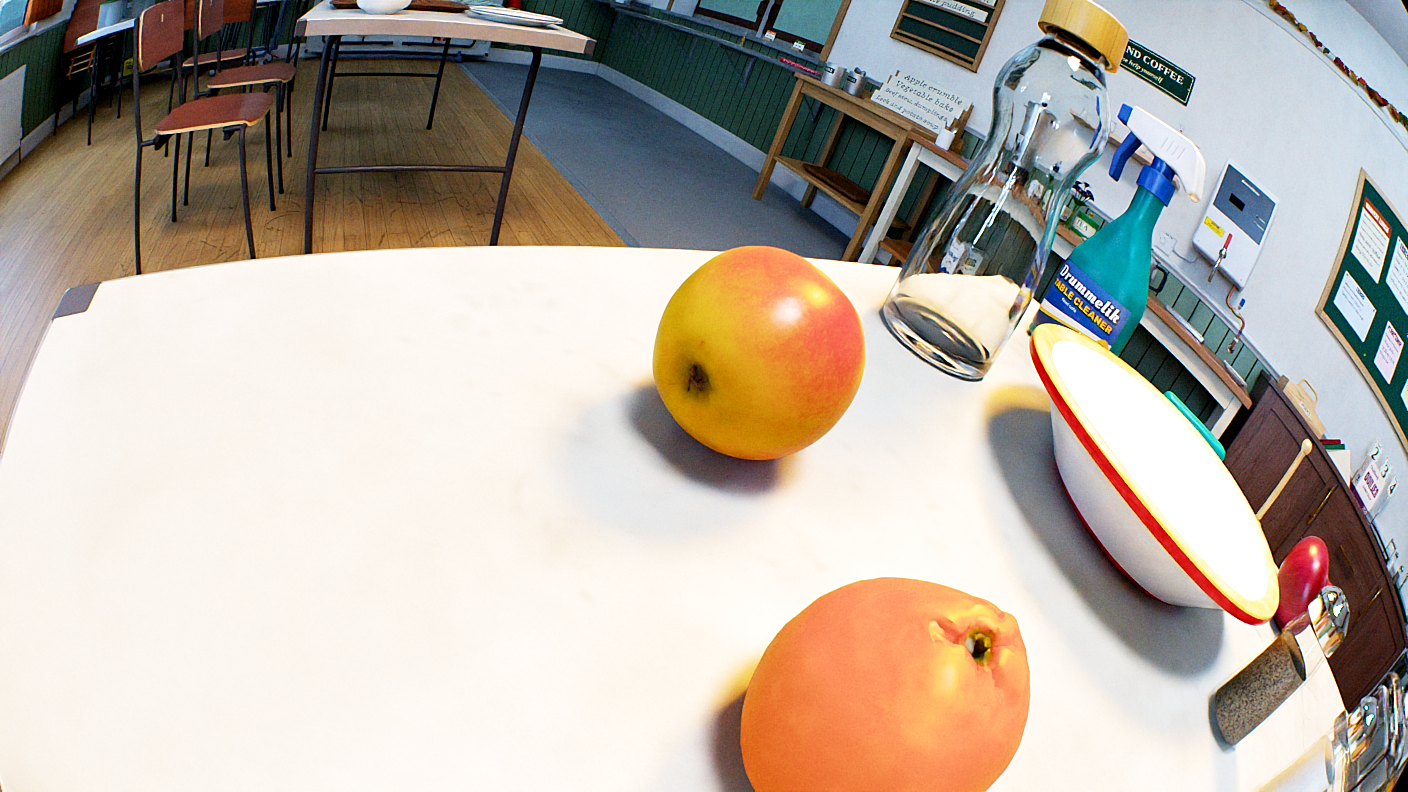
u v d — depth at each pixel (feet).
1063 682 0.451
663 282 0.840
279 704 0.244
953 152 7.735
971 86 7.844
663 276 0.856
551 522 0.449
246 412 0.403
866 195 9.598
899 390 0.822
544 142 9.394
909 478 0.655
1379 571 1.670
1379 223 2.015
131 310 0.412
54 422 0.262
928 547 0.566
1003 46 7.128
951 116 7.861
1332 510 2.669
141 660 0.200
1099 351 0.943
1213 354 4.768
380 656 0.306
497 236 5.440
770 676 0.296
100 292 0.401
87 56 4.483
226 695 0.226
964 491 0.671
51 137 4.602
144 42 2.157
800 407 0.473
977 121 7.922
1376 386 2.478
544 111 11.341
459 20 3.479
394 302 0.600
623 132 11.560
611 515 0.476
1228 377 3.938
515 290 0.699
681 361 0.497
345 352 0.510
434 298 0.631
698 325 0.474
